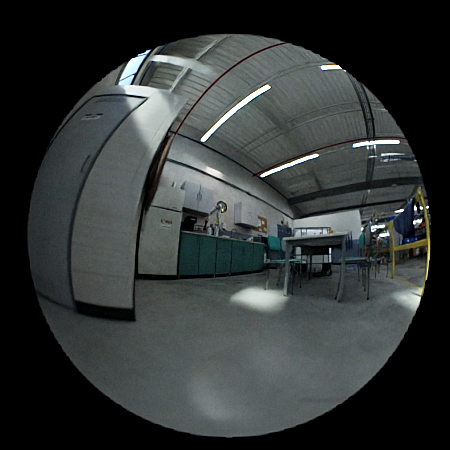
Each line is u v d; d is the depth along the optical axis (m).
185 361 0.347
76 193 0.348
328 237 1.088
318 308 0.862
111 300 0.487
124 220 0.618
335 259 4.900
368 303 0.549
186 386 0.195
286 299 1.256
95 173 0.441
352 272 2.219
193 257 2.373
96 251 0.471
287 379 0.219
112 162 0.525
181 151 2.909
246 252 3.340
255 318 0.858
